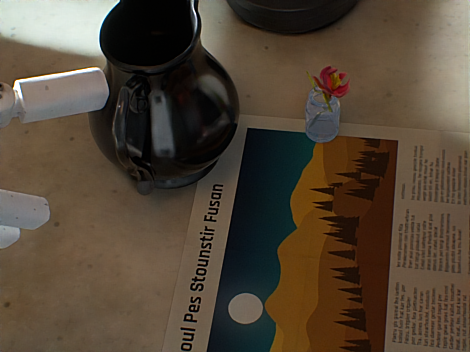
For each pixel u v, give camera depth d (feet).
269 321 1.846
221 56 2.254
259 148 2.089
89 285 1.914
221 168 2.063
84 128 2.150
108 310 1.880
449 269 1.891
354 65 2.215
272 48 2.260
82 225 1.999
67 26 2.338
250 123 2.131
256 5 2.221
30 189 2.059
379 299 1.861
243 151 2.087
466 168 2.029
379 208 1.982
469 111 2.119
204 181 2.046
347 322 1.836
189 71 1.826
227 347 1.819
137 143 1.880
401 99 2.149
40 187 2.061
